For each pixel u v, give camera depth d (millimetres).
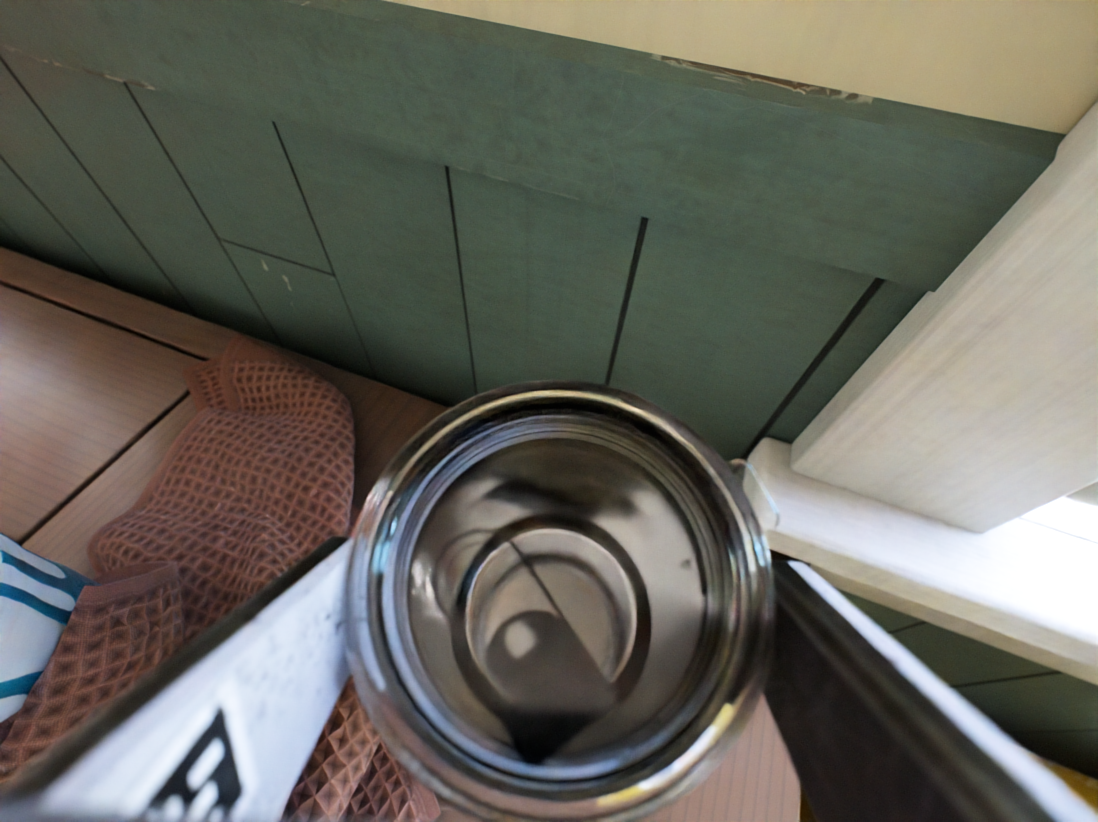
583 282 221
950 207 141
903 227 149
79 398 304
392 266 262
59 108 263
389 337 317
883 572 216
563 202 194
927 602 221
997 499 203
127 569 211
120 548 225
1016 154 126
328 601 74
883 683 54
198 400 304
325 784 176
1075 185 117
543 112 163
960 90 126
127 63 213
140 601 173
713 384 241
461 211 216
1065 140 123
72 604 173
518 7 148
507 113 168
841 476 228
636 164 165
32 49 228
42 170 317
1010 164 128
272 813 62
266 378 292
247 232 286
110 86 237
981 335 153
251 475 249
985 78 123
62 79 245
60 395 304
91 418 295
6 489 265
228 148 239
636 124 155
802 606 72
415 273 259
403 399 318
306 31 172
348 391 319
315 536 235
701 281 198
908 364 170
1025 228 128
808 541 220
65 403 301
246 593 209
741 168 154
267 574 209
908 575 212
